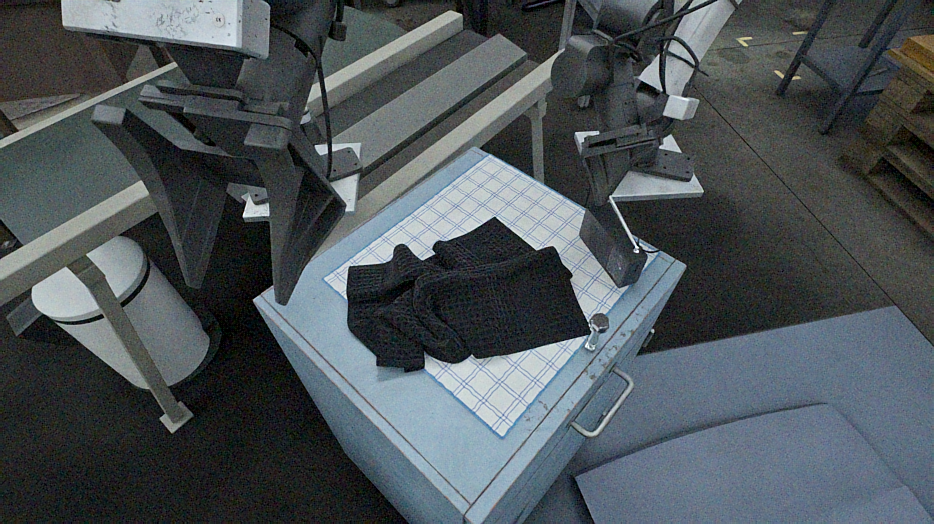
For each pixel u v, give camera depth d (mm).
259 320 1609
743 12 3058
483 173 891
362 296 696
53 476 1294
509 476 554
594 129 2271
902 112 1835
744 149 2170
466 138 1090
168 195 287
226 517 1230
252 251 1803
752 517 1170
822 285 1684
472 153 929
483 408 605
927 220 1852
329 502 1252
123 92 1336
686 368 1487
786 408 1398
